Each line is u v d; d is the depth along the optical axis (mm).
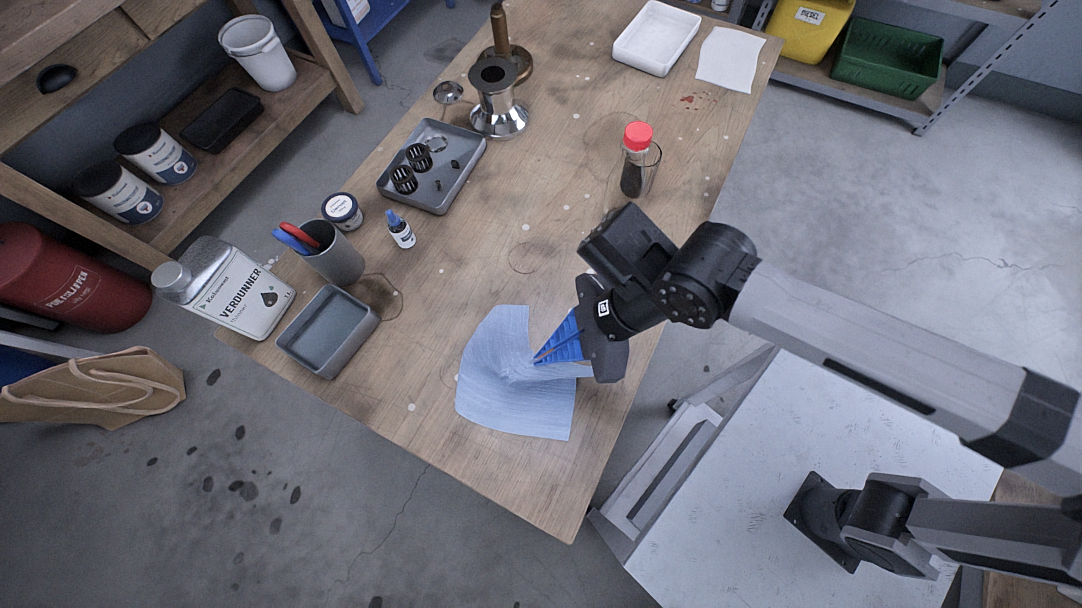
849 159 1860
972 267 1631
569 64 982
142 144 1425
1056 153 1853
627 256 362
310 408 1453
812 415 622
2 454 1409
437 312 729
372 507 1323
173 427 1435
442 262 770
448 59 2176
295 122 1771
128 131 1452
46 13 1016
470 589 1230
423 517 1309
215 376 1504
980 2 1476
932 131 1918
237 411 1454
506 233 793
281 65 1683
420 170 849
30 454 1407
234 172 1626
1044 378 232
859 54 1984
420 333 714
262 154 1698
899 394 258
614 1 1076
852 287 1605
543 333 710
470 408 659
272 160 1917
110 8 1091
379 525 1302
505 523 1298
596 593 1220
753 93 933
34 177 1477
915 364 252
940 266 1635
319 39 1690
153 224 1485
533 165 860
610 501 1133
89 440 1422
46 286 1308
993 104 1979
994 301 1571
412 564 1258
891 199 1768
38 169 1477
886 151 1875
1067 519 285
